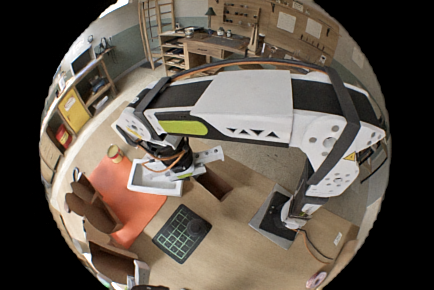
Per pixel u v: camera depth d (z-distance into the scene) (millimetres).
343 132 65
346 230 361
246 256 369
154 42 2328
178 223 422
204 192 484
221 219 437
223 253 376
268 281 306
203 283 312
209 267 348
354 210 1150
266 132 96
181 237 397
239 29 1468
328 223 403
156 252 362
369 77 671
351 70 923
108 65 2017
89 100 1677
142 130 169
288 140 94
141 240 378
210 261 360
